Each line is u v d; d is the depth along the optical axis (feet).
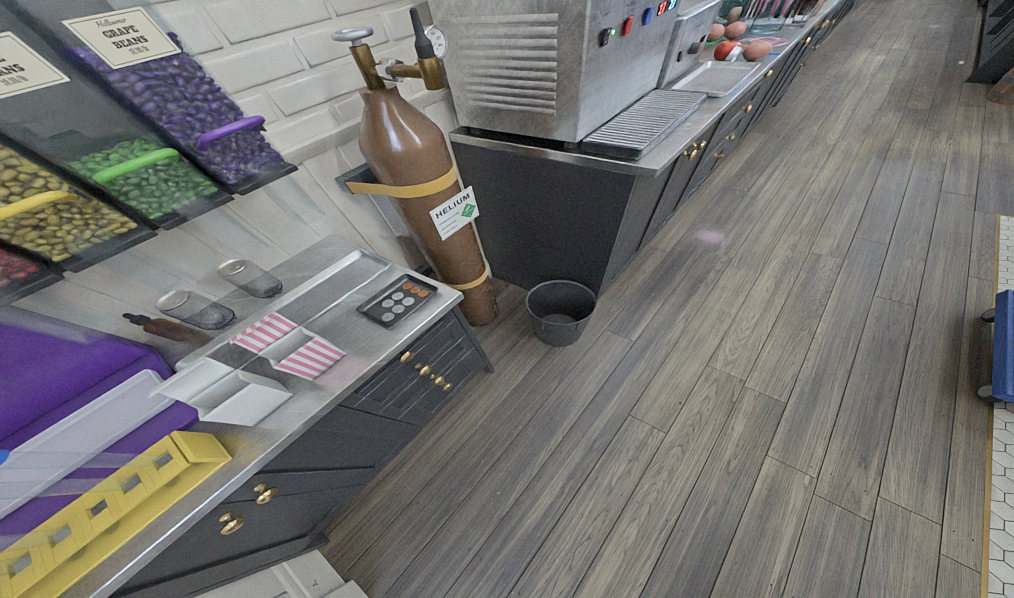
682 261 5.218
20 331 1.552
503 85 2.357
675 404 3.758
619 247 3.428
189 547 1.778
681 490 3.207
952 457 3.125
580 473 3.408
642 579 2.817
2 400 1.642
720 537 2.939
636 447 3.508
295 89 2.030
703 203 6.130
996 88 7.234
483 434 3.791
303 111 2.140
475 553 3.071
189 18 1.558
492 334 4.715
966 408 3.384
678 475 3.293
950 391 3.508
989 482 2.969
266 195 2.240
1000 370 3.245
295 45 1.921
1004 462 3.053
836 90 8.601
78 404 1.830
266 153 1.581
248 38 1.750
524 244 4.063
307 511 2.589
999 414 3.313
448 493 3.430
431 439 3.823
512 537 3.119
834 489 3.071
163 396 1.787
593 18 1.789
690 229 5.695
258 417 1.668
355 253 2.483
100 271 1.825
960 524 2.810
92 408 1.779
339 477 2.617
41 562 1.208
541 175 2.907
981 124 6.769
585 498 3.257
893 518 2.886
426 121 2.132
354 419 2.279
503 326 4.786
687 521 3.042
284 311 2.206
